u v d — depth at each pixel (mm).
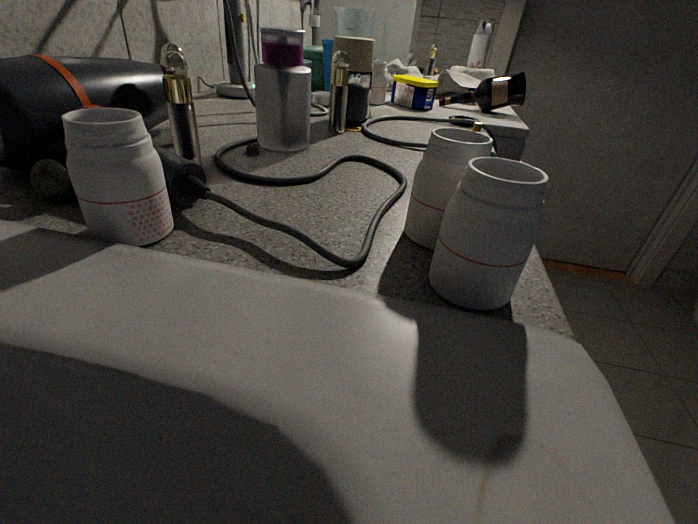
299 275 224
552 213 1852
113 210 216
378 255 250
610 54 1467
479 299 203
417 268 241
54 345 151
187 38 602
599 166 1692
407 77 743
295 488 130
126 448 160
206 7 635
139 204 221
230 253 238
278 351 157
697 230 1669
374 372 152
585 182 1741
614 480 123
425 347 166
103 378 145
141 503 172
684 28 1380
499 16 1409
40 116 284
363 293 195
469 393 147
